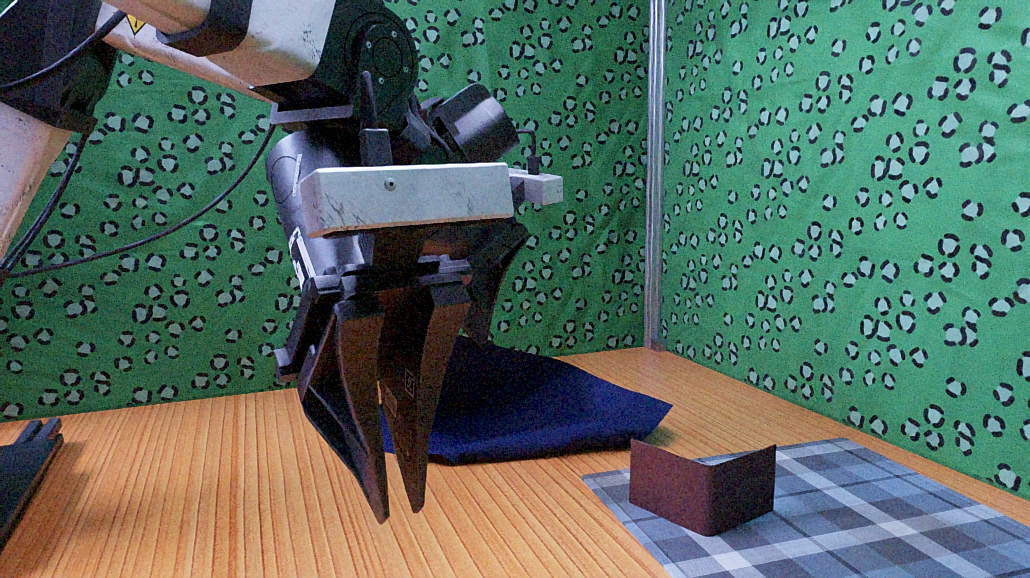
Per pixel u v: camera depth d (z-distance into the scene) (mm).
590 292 1131
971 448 679
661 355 1127
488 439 776
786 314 895
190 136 891
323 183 282
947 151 680
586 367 1066
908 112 716
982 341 661
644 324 1174
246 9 339
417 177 303
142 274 894
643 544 565
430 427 368
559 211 1091
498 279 715
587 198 1105
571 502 640
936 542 560
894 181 737
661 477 600
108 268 879
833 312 824
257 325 953
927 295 711
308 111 403
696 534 577
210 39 337
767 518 602
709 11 993
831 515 605
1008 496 642
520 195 708
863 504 624
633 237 1145
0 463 651
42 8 523
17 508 569
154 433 820
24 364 861
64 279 864
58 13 524
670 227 1119
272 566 543
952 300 686
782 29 868
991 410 658
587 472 702
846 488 655
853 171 784
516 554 556
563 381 815
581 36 1062
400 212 298
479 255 667
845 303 807
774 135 893
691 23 1033
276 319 961
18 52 523
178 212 898
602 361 1097
